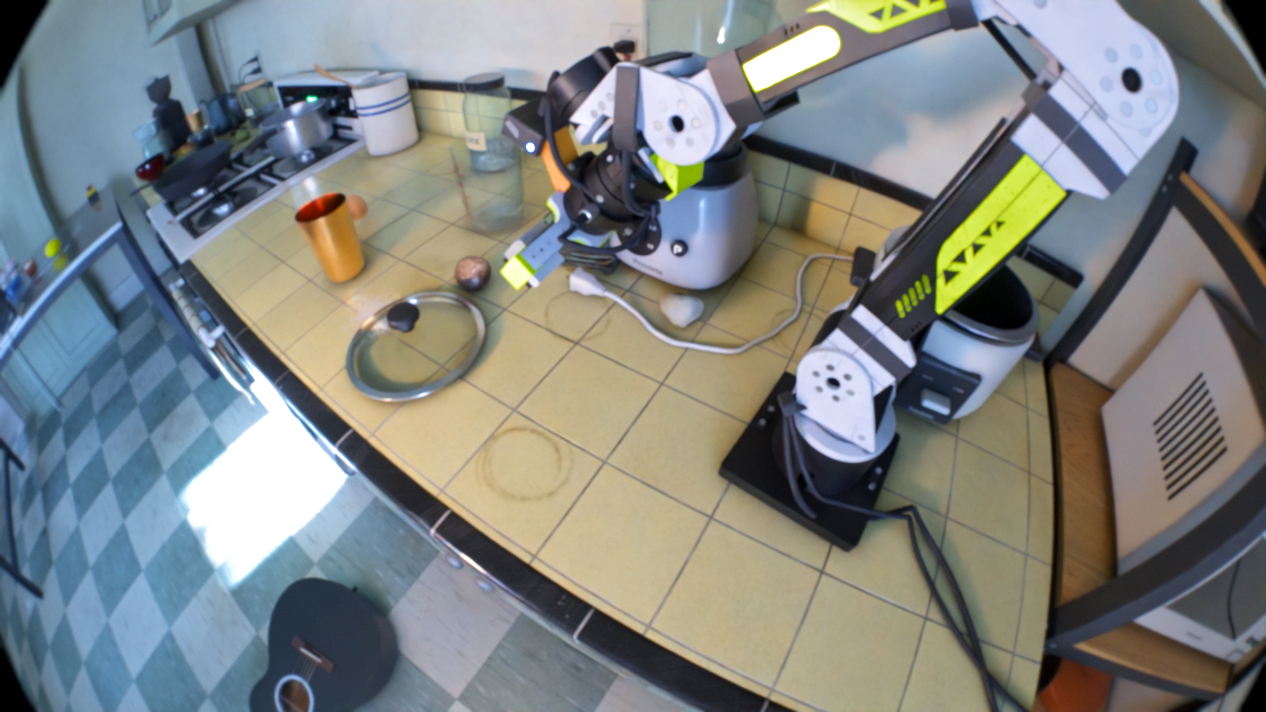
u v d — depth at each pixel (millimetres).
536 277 387
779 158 620
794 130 594
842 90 518
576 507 387
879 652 302
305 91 964
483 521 373
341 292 567
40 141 850
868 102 510
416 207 715
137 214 1795
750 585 344
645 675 296
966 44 387
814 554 361
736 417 454
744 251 580
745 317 551
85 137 1201
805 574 349
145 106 1523
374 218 695
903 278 233
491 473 404
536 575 344
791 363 504
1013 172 159
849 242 652
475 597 1132
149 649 803
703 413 457
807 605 332
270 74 1168
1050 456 421
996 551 351
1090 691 449
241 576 1061
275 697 784
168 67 1535
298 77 966
